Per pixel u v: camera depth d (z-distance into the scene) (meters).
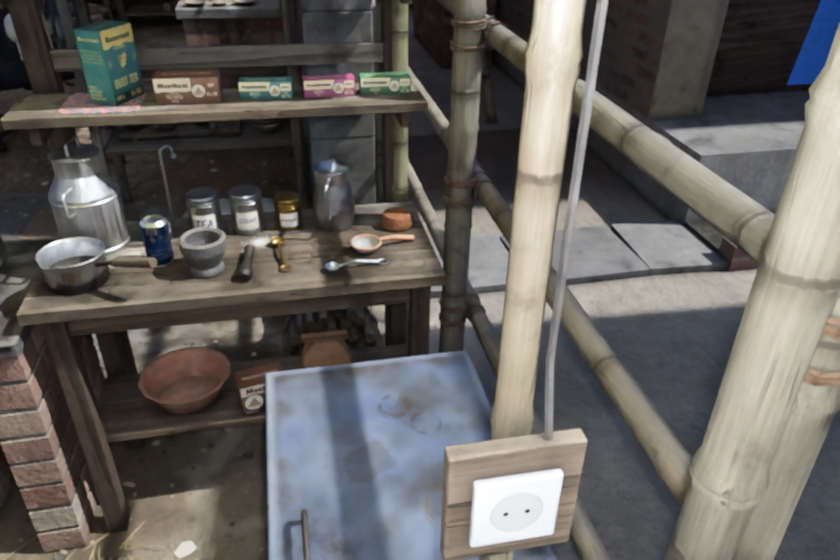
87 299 1.593
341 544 1.083
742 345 0.518
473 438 1.283
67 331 1.621
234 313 1.694
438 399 1.373
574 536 1.408
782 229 0.466
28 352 1.646
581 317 1.328
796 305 0.475
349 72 3.029
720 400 0.554
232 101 1.705
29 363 1.645
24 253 1.888
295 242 1.842
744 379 0.522
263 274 1.699
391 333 2.224
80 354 1.700
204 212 1.811
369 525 1.114
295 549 1.074
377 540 1.090
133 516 2.028
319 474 1.203
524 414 0.632
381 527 1.111
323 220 1.875
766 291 0.488
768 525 0.733
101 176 1.705
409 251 1.810
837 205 0.435
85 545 1.934
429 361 1.476
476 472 0.614
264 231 1.892
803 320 0.480
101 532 1.980
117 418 1.929
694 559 0.624
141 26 7.557
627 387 1.156
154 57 1.739
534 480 0.621
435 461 1.233
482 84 4.884
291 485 1.182
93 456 1.823
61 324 1.605
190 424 1.912
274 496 1.161
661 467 1.029
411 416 1.330
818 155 0.431
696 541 0.614
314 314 2.560
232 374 2.096
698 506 0.599
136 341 2.737
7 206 3.738
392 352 2.200
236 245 1.823
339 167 1.898
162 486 2.123
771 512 0.723
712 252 3.367
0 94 5.406
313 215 1.981
